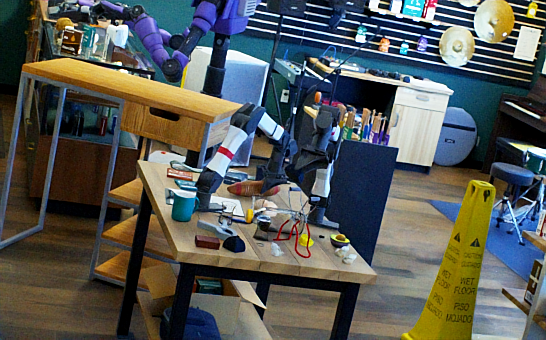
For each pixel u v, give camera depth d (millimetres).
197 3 6345
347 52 9726
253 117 4070
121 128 5097
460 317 5208
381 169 6227
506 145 9228
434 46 9945
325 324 5403
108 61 7305
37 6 8395
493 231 8079
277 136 4246
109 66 6012
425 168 9666
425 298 6164
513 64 10191
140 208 4580
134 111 5061
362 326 5491
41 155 6054
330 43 9664
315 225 4200
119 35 6565
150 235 5368
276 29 9494
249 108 4131
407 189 8867
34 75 5174
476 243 5144
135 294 4676
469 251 5140
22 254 5429
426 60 9948
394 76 9373
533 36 10153
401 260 6809
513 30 10091
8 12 8882
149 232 5411
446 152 10157
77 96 6061
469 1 9814
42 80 5167
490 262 7226
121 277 5239
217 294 4661
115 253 5752
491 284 6727
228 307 4419
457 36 9928
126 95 5061
